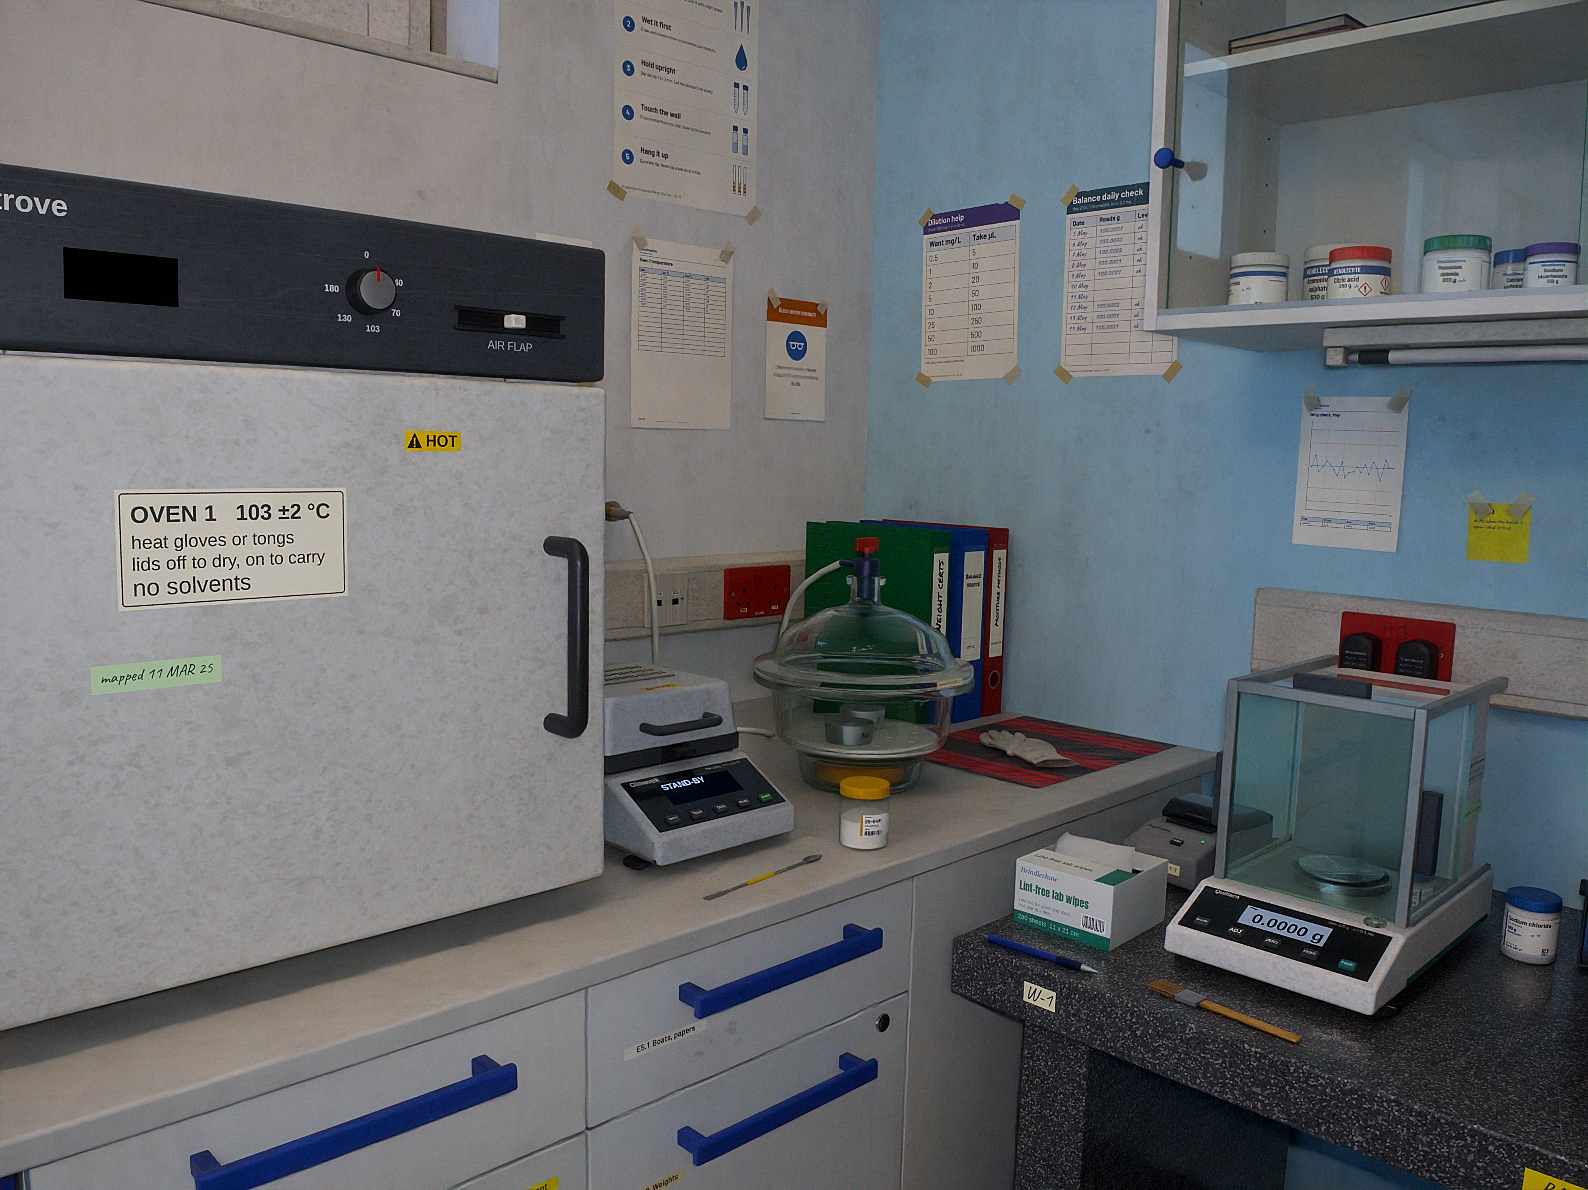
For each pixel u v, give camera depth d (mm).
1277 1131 1703
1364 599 1640
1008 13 2035
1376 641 1591
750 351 2101
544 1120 1065
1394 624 1593
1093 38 1923
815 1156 1326
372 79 1589
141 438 841
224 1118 864
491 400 1031
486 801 1066
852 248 2249
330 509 942
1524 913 1311
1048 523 2049
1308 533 1730
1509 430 1533
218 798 903
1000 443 2108
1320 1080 1075
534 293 1053
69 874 834
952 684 1530
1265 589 1740
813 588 2135
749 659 2172
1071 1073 1317
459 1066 999
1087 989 1249
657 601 1946
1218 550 1833
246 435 892
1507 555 1543
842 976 1326
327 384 930
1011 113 2045
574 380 1101
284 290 904
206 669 888
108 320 821
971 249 2123
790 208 2132
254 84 1485
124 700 850
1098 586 1987
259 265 889
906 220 2224
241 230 876
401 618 993
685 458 2025
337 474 943
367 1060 909
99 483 825
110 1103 787
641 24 1874
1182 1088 1470
